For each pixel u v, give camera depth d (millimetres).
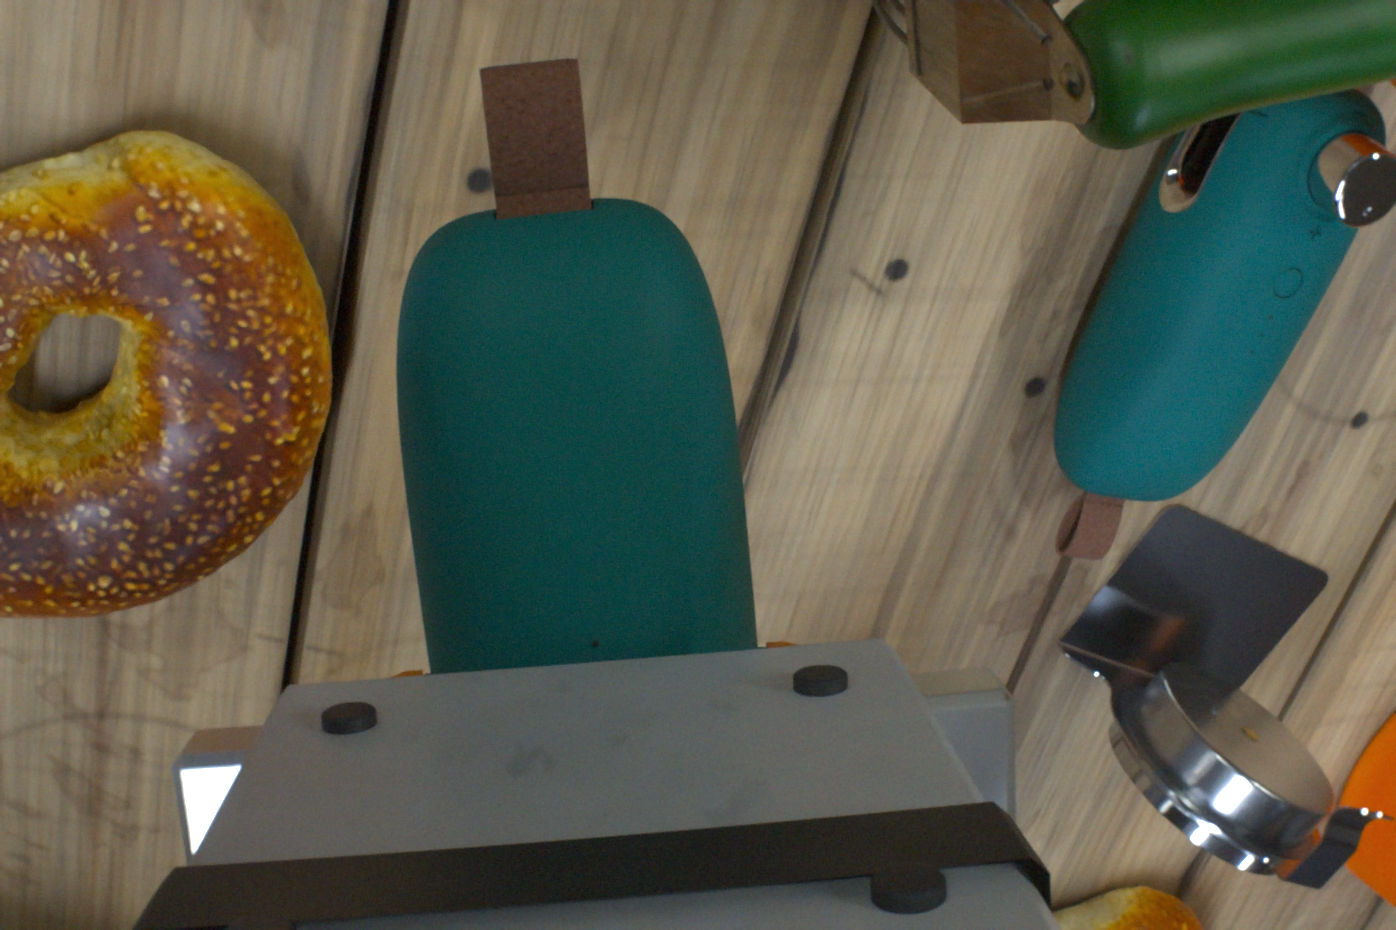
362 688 191
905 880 129
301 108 309
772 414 381
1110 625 455
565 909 132
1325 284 356
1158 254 354
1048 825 500
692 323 203
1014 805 211
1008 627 444
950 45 232
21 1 282
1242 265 345
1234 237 343
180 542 320
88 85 294
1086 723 477
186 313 299
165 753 386
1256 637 477
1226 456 432
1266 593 467
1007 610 441
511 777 161
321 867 140
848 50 335
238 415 312
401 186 324
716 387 208
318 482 370
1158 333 357
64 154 294
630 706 180
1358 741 525
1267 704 498
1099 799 500
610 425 201
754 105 336
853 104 345
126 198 289
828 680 178
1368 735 525
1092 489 384
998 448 407
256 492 322
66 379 326
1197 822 413
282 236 306
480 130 322
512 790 158
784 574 410
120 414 314
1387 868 527
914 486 406
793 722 171
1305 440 438
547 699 183
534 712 180
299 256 310
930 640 438
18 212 284
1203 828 413
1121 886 530
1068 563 439
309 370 316
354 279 340
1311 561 466
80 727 375
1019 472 414
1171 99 204
